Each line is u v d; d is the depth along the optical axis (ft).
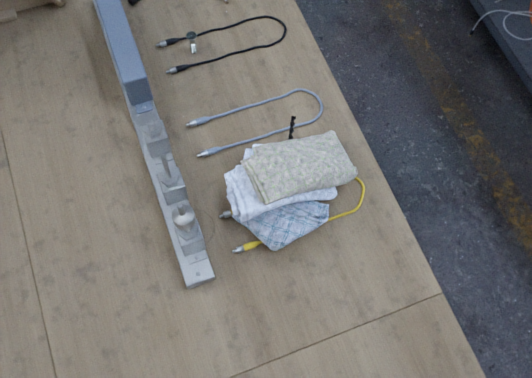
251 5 3.876
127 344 2.931
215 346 2.945
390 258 3.179
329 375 2.909
